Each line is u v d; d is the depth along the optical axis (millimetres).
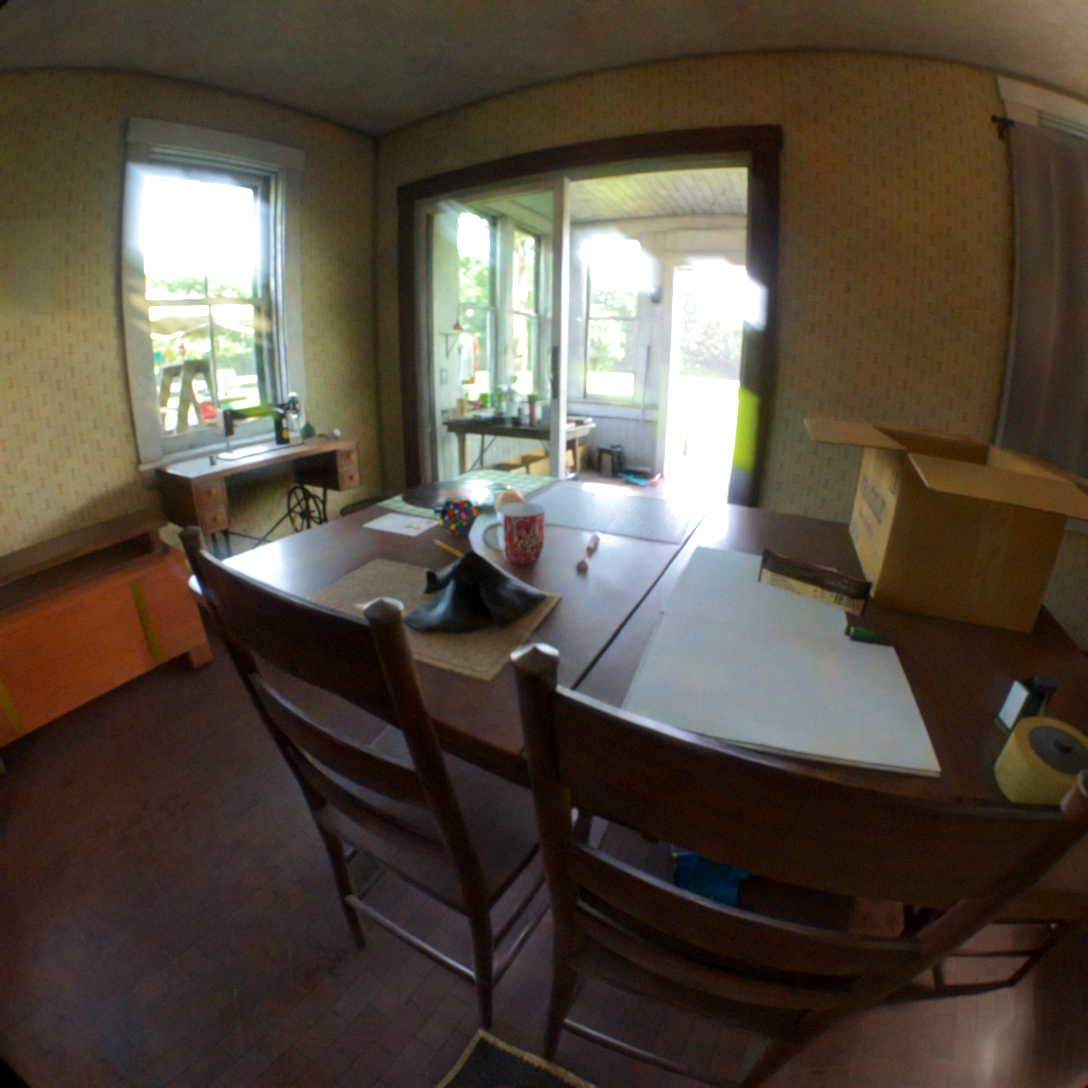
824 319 1713
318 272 2313
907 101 1241
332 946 791
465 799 732
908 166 1349
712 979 347
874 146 1381
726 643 616
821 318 1717
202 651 1692
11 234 958
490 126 2051
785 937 268
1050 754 308
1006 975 564
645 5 1230
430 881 584
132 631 1417
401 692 360
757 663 571
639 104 1725
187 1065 443
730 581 809
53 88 807
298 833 1061
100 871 789
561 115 1887
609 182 3269
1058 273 1160
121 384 1562
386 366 2813
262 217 2034
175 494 1663
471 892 525
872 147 1387
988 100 1064
